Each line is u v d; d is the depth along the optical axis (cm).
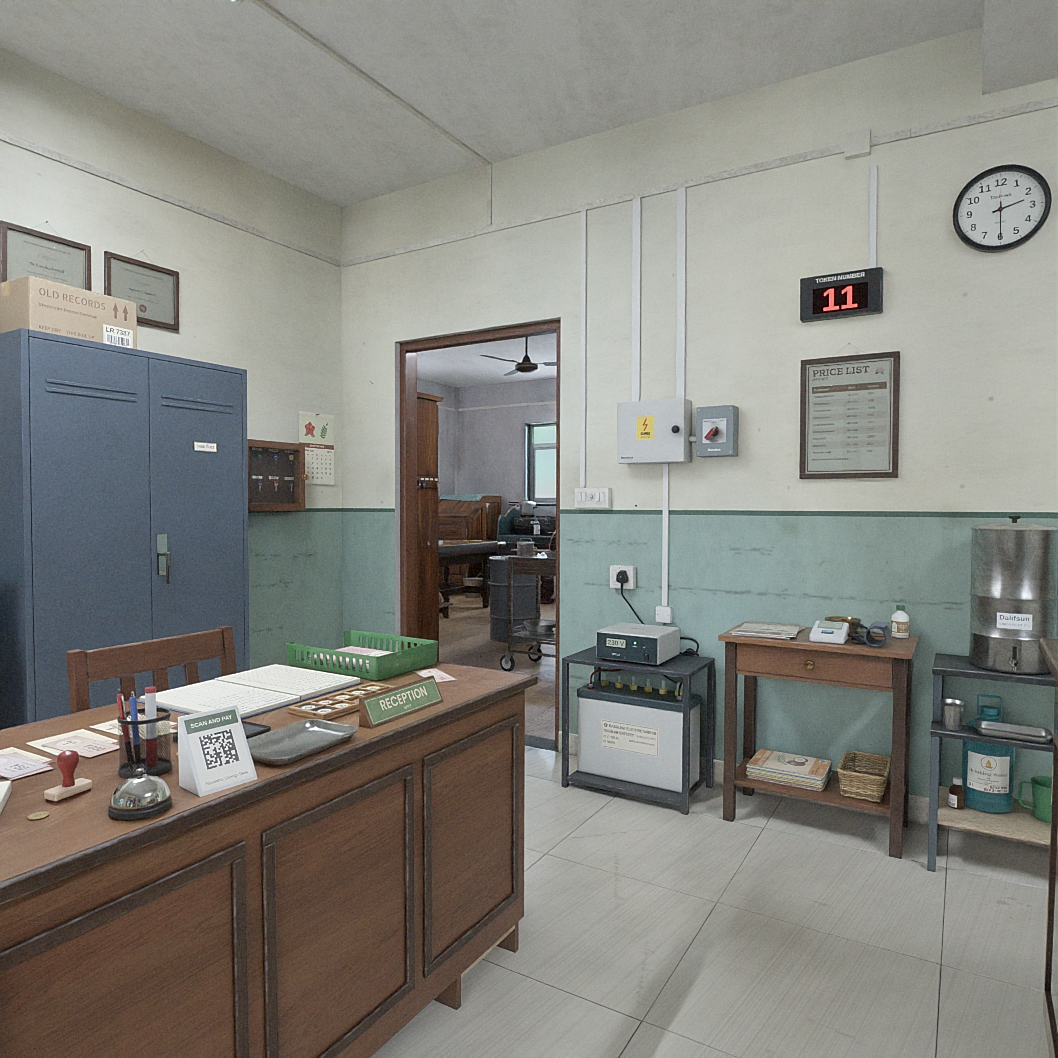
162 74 290.8
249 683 178.3
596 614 345.2
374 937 145.7
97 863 95.1
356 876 141.1
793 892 227.0
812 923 209.9
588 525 346.2
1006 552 237.7
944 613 270.5
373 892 145.3
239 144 348.9
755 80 295.2
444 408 1056.6
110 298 273.4
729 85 298.9
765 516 303.6
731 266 308.2
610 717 308.8
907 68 271.9
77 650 164.8
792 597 298.8
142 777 106.8
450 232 383.8
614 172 334.7
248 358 371.6
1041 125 250.9
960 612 267.8
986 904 219.1
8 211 276.1
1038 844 256.1
